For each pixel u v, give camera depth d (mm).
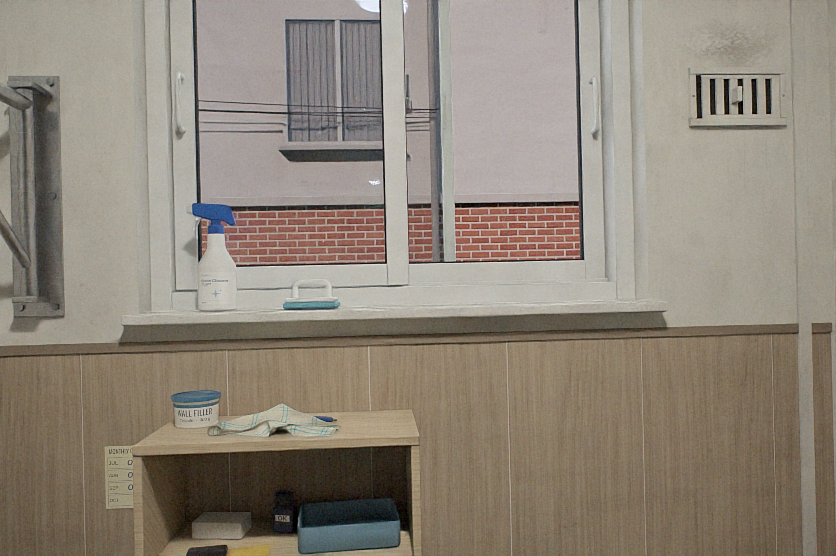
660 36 1409
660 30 1409
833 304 1434
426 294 1445
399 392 1369
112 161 1333
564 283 1466
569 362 1393
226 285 1342
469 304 1381
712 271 1416
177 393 1280
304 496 1355
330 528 1163
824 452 1430
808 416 1421
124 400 1332
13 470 1317
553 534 1390
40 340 1323
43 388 1322
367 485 1364
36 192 1316
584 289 1468
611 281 1505
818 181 1432
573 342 1393
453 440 1376
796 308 1428
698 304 1414
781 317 1426
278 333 1355
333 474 1359
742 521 1417
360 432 1164
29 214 1272
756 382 1420
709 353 1413
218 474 1344
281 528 1264
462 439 1377
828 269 1433
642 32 1407
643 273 1431
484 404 1381
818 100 1432
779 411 1423
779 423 1423
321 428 1156
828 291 1433
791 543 1424
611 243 1499
